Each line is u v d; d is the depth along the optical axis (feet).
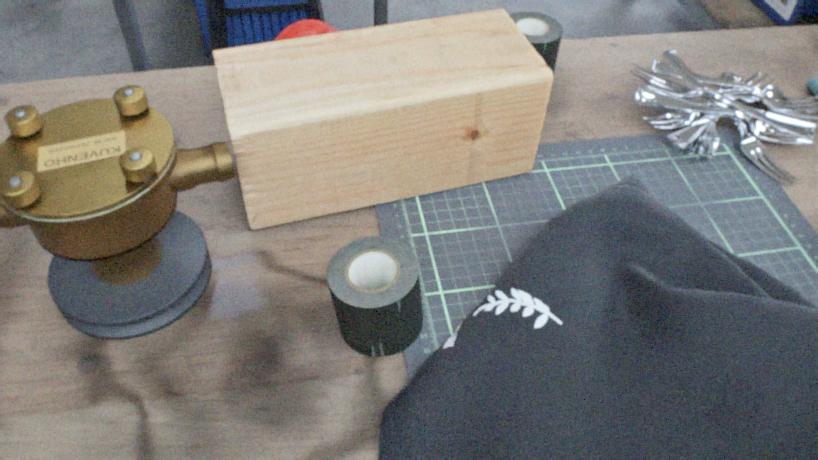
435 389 1.175
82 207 1.052
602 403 1.180
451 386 1.181
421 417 1.150
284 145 1.321
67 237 1.111
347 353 1.280
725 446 1.128
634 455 1.118
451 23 1.527
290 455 1.137
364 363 1.265
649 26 7.911
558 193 1.581
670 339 1.229
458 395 1.173
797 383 1.166
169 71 1.907
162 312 1.276
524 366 1.196
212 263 1.424
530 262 1.311
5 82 6.872
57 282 1.304
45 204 1.055
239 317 1.329
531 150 1.557
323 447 1.149
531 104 1.450
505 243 1.468
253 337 1.298
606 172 1.636
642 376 1.220
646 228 1.378
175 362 1.256
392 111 1.344
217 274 1.404
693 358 1.205
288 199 1.429
